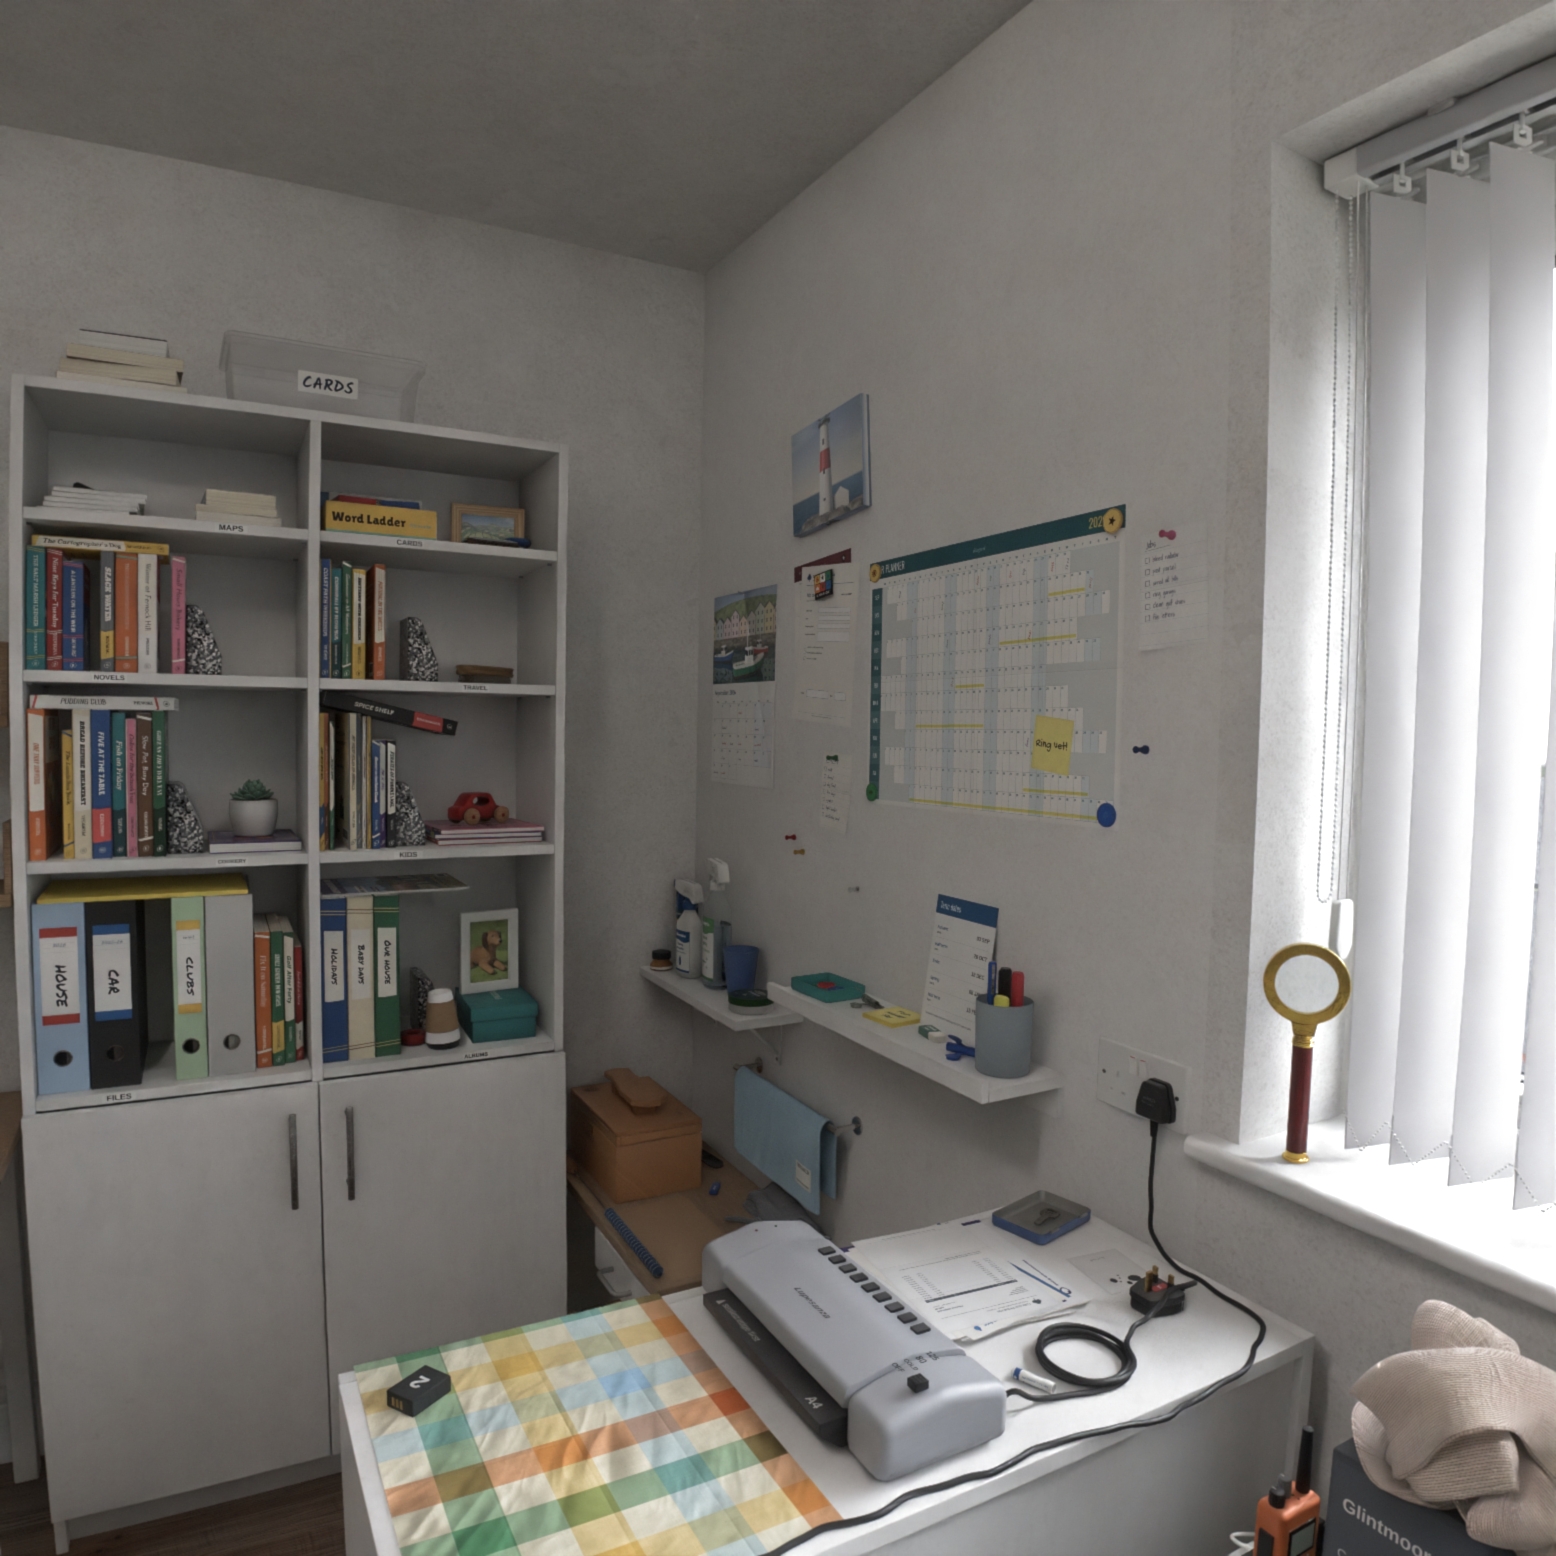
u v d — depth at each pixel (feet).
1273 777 3.910
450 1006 6.503
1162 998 4.263
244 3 4.855
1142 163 4.281
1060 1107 4.749
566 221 7.197
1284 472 3.855
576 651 7.740
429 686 6.257
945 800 5.510
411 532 6.192
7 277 5.903
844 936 6.387
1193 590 4.110
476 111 5.837
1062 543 4.740
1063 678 4.746
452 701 7.243
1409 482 3.701
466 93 5.658
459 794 7.300
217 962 5.839
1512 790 3.397
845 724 6.352
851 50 5.254
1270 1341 3.464
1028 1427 3.026
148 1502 5.771
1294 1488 2.857
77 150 6.026
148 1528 5.718
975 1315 3.574
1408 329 3.675
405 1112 6.241
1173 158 4.139
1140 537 4.341
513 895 7.524
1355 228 4.008
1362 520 3.861
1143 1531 3.177
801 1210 6.783
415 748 7.139
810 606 6.701
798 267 6.800
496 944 7.082
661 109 5.819
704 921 7.381
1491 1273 3.009
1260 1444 3.444
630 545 7.896
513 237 7.337
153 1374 5.624
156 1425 5.639
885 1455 2.743
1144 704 4.337
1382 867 3.741
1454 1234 3.197
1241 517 3.909
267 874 6.726
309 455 5.856
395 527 6.145
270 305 6.610
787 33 5.127
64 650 5.422
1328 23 3.520
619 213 7.076
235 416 5.762
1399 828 3.752
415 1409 2.997
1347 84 3.471
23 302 5.952
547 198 6.868
